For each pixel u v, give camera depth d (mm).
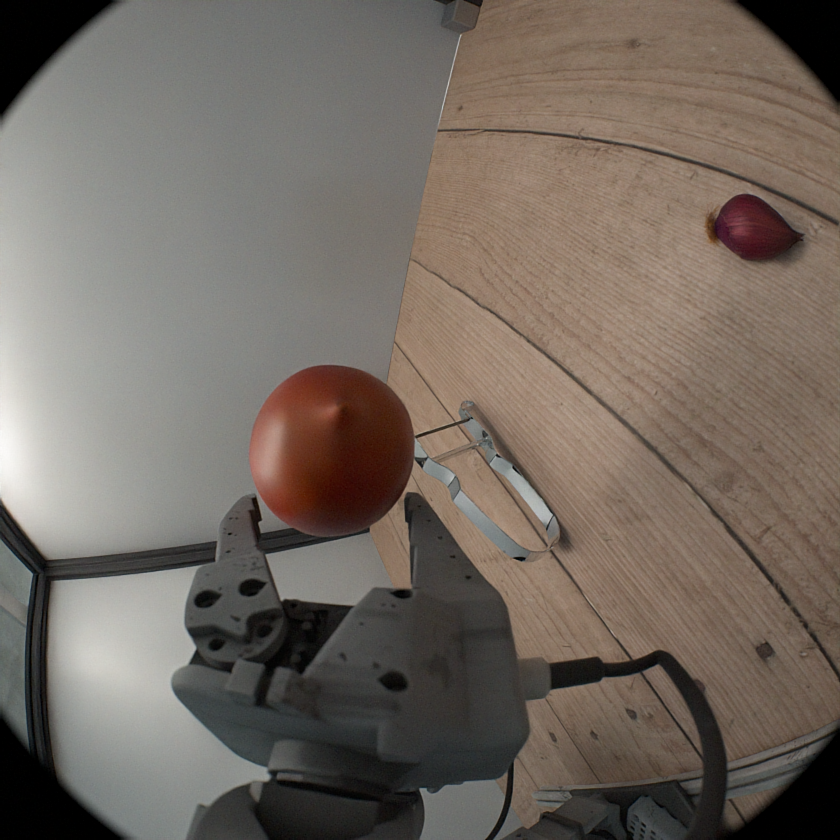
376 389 100
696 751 124
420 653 53
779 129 74
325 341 427
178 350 344
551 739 253
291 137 263
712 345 138
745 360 123
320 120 263
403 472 104
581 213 192
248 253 319
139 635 399
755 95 75
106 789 179
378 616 59
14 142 114
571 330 218
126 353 312
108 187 206
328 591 569
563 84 170
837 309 78
